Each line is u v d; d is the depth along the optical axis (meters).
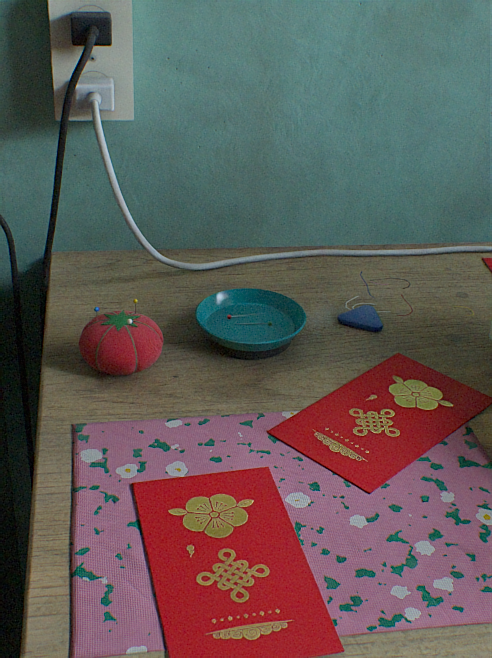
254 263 0.942
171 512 0.615
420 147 0.949
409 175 0.963
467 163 0.966
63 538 0.594
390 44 0.892
